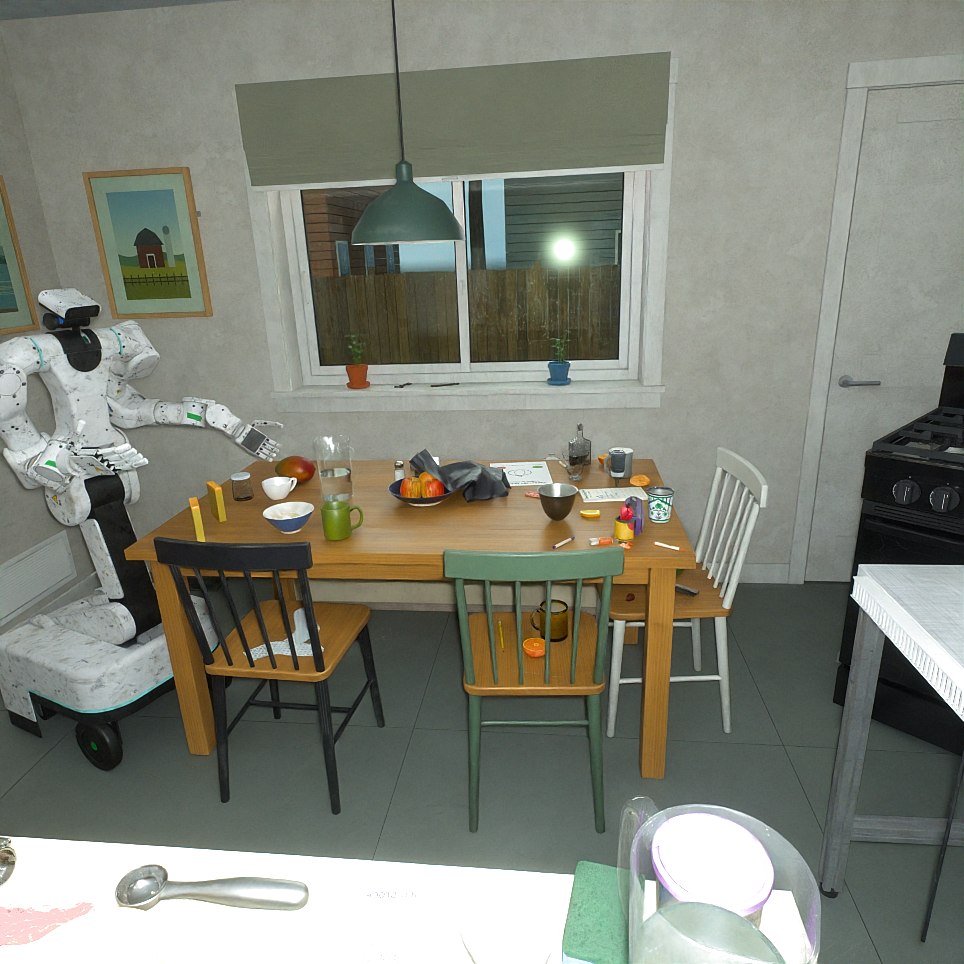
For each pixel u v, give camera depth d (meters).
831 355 2.840
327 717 1.902
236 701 2.496
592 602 2.948
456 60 2.668
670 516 2.043
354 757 2.189
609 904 0.616
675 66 2.574
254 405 3.230
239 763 2.185
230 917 0.654
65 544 3.175
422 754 2.190
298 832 1.911
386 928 0.636
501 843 1.848
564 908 0.649
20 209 2.923
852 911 1.625
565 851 1.815
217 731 1.971
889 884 1.689
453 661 2.686
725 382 2.942
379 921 0.643
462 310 3.122
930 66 2.482
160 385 3.253
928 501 1.951
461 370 3.212
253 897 0.650
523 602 2.988
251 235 2.976
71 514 2.054
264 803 2.019
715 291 2.828
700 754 2.142
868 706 1.481
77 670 2.055
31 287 2.981
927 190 2.630
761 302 2.821
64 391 1.957
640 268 2.964
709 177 2.696
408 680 2.577
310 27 2.691
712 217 2.740
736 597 3.089
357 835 1.893
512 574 1.568
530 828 1.892
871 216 2.674
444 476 2.285
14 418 1.884
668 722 2.292
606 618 1.650
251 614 2.176
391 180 2.790
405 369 3.242
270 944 0.576
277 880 0.665
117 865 0.717
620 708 2.371
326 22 2.679
